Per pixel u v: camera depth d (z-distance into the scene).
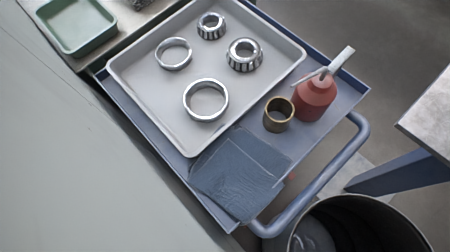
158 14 0.705
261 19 0.633
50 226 0.097
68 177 0.145
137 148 0.576
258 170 0.510
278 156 0.520
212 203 0.520
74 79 0.539
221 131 0.526
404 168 0.825
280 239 0.777
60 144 0.174
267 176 0.506
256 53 0.612
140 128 0.590
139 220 0.196
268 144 0.533
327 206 0.907
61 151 0.165
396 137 1.393
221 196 0.492
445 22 1.662
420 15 1.698
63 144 0.179
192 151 0.563
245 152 0.528
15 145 0.121
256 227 0.504
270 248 0.951
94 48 0.668
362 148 1.383
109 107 0.775
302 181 1.338
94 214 0.137
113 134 0.421
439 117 0.598
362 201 0.686
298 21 1.750
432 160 0.711
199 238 0.372
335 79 0.611
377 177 0.983
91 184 0.167
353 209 0.806
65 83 0.394
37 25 0.719
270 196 0.484
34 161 0.125
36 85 0.237
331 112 0.579
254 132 0.573
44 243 0.088
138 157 0.472
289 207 0.518
